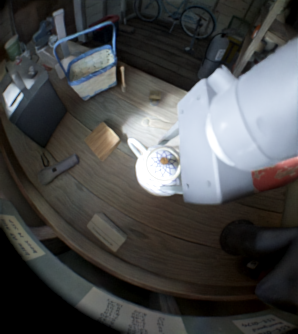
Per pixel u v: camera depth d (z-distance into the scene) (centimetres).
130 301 9.5
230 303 18.1
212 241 31.2
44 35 44.5
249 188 12.7
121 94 46.8
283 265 10.8
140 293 14.9
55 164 24.5
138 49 190.5
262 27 64.9
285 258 12.2
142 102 48.0
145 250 24.7
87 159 32.1
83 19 133.7
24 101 15.4
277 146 7.8
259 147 8.6
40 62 38.2
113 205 28.8
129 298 10.5
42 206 14.9
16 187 13.5
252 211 39.2
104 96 44.1
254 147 8.6
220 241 30.9
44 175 20.3
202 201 11.7
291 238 16.0
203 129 13.7
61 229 14.3
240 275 25.2
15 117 12.7
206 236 31.7
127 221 27.8
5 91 10.4
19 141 20.6
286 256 12.5
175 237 29.4
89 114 38.9
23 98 14.8
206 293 16.4
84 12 124.3
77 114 37.1
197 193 12.5
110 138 35.9
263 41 118.7
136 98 48.0
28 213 11.5
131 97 47.6
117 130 40.1
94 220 20.7
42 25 37.9
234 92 9.7
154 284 15.2
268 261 16.5
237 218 36.9
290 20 149.9
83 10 120.7
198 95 15.2
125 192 32.0
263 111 7.7
